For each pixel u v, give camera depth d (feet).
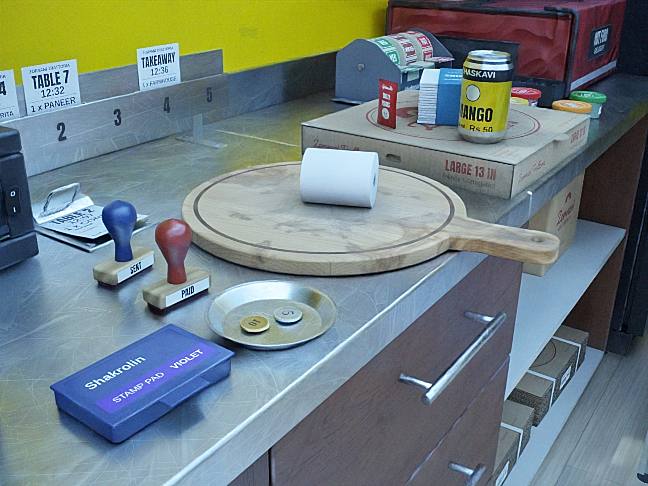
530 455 5.260
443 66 4.950
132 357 1.695
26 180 2.236
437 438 2.805
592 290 6.478
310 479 1.954
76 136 2.977
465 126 3.099
